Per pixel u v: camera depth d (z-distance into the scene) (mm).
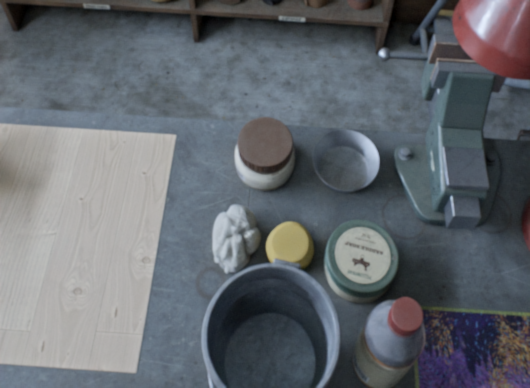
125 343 751
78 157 895
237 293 699
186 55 2266
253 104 2153
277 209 863
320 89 2203
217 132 931
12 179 870
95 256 812
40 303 773
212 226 844
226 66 2244
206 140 922
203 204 862
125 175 882
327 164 905
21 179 871
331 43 2330
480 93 813
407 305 596
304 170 900
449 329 775
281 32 2350
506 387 738
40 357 737
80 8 2377
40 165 885
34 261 804
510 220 869
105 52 2258
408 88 2223
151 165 893
